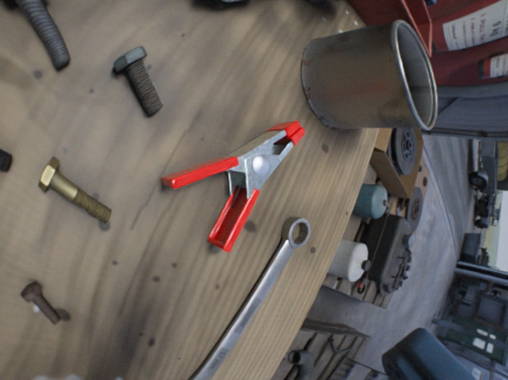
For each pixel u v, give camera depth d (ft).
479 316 21.062
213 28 0.570
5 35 0.316
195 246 0.622
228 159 0.560
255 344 0.774
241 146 0.663
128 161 0.510
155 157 0.543
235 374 0.744
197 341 0.650
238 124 0.650
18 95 0.338
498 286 16.356
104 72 0.444
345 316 6.361
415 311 10.938
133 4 0.437
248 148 0.610
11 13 0.317
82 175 0.455
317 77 0.708
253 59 0.648
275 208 0.749
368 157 1.001
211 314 0.668
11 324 0.363
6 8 0.313
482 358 19.271
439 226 10.932
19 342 0.373
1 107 0.326
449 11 2.917
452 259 15.648
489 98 4.553
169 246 0.584
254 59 0.651
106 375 0.491
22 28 0.326
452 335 22.272
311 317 5.479
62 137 0.416
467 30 2.598
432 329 17.434
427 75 0.678
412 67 0.709
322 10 0.782
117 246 0.513
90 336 0.473
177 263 0.599
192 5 0.522
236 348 0.731
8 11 0.315
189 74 0.558
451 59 3.640
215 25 0.571
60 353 0.421
